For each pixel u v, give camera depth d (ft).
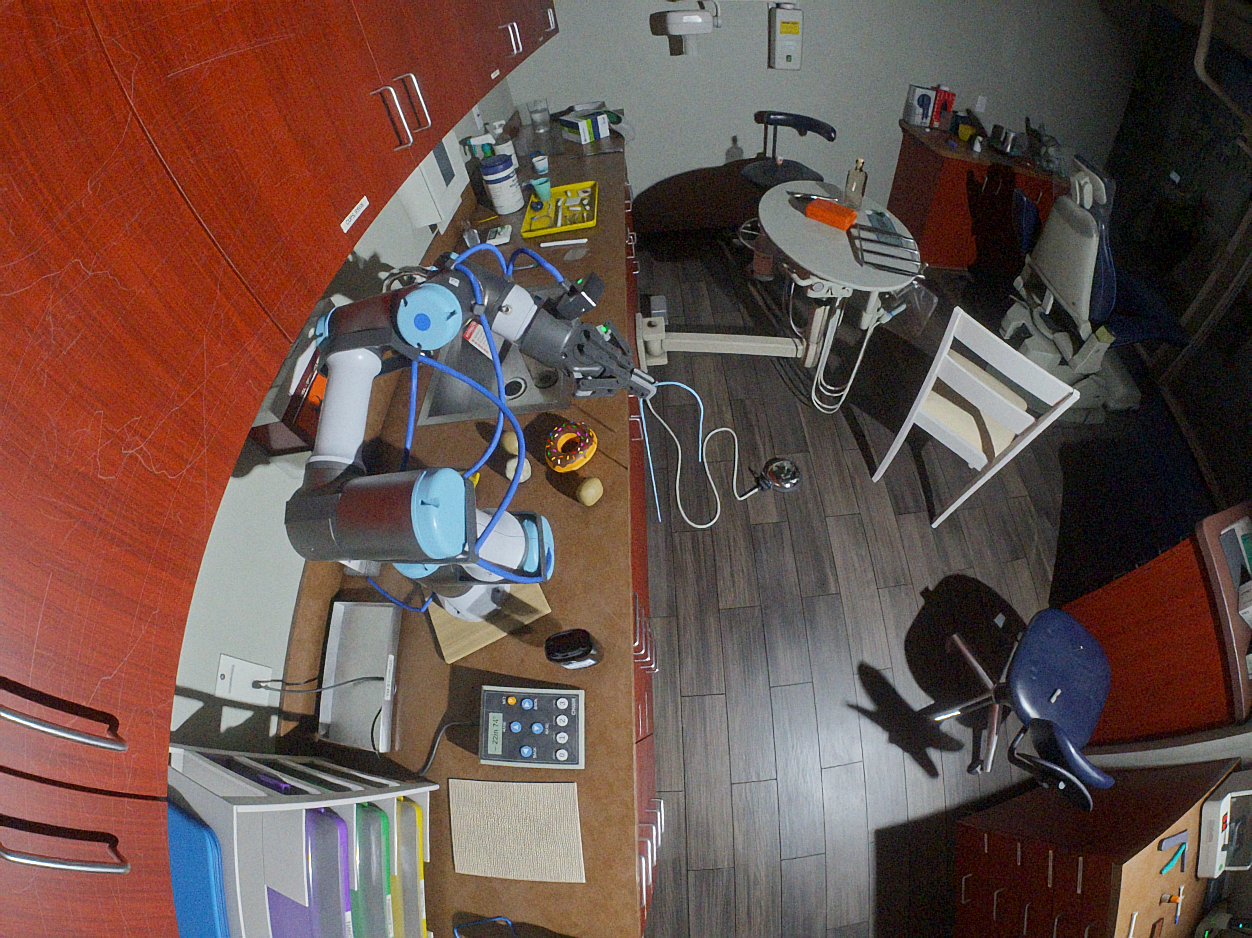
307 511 1.069
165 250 0.624
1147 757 1.895
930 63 5.085
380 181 1.546
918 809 3.506
